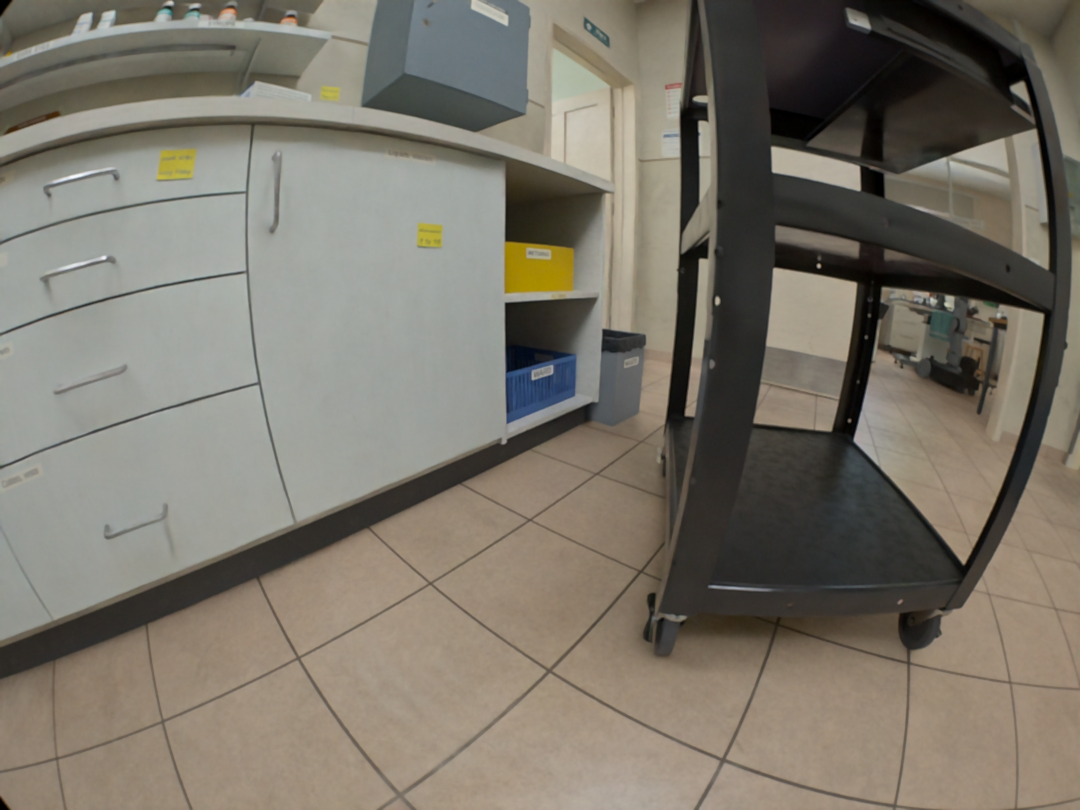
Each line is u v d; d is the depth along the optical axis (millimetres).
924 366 2709
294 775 274
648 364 2555
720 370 350
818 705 379
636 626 598
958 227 219
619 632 588
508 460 1209
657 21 1805
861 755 268
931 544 430
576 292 1216
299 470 631
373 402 738
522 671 512
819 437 897
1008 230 2456
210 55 413
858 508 571
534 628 599
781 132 683
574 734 405
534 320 1534
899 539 465
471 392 947
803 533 526
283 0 497
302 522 666
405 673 486
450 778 329
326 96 804
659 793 307
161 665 339
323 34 545
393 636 555
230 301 470
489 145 761
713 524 401
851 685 392
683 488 443
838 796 224
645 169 2306
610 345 1403
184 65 402
